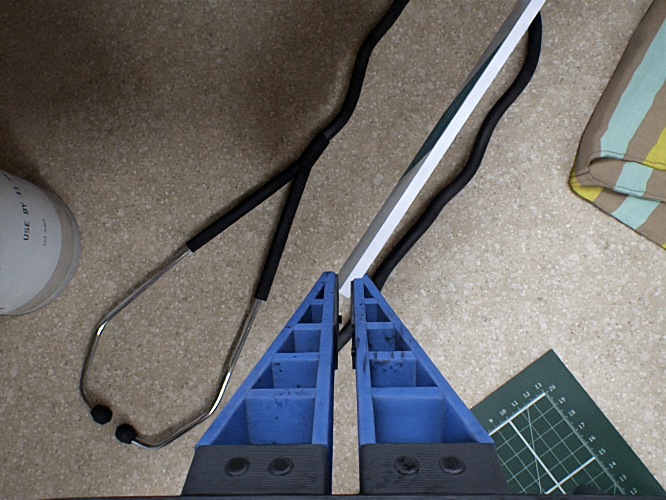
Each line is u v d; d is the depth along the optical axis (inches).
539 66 16.36
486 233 15.79
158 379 15.91
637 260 15.37
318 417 4.64
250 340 15.87
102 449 15.75
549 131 16.07
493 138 16.16
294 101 16.79
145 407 15.82
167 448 15.62
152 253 16.45
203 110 16.97
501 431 14.89
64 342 16.27
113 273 16.46
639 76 15.21
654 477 14.46
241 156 16.67
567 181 15.82
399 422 5.00
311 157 16.05
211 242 16.36
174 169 16.77
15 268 13.84
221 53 17.19
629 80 15.27
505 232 15.75
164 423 15.72
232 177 16.60
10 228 13.34
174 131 16.95
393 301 15.72
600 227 15.57
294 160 16.53
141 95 17.20
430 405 4.92
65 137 17.19
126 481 15.57
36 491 15.72
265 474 4.07
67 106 17.33
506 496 3.44
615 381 14.97
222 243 16.33
